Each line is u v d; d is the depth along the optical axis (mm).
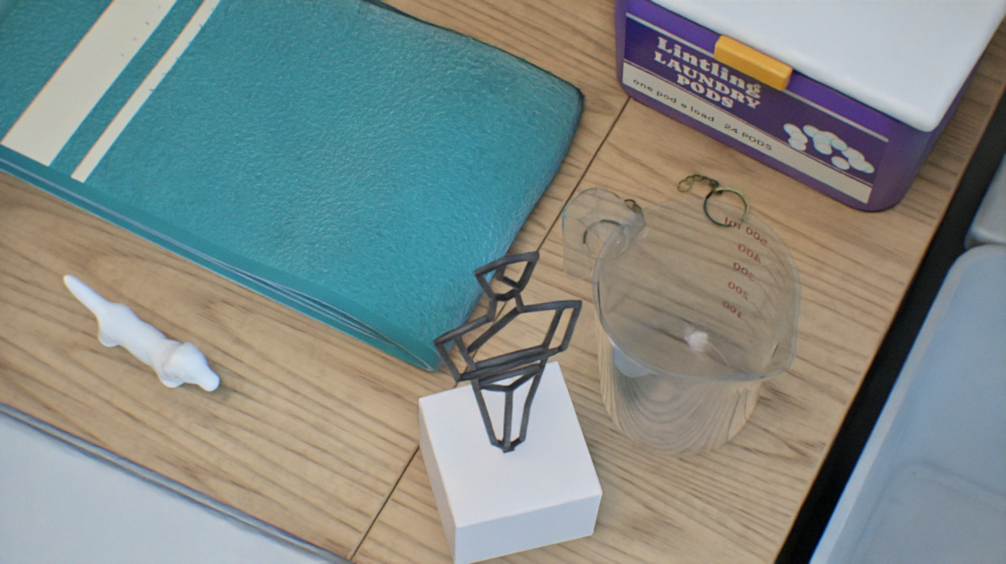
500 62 944
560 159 929
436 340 672
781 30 838
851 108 841
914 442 1285
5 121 933
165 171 916
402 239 883
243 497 854
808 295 902
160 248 921
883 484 1281
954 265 1055
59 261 918
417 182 899
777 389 877
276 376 885
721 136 935
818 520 1876
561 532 826
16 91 943
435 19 988
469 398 810
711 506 848
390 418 873
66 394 882
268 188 911
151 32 960
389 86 936
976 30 836
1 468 859
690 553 837
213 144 925
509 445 792
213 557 835
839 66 828
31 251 921
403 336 866
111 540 840
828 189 918
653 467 858
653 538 841
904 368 1023
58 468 859
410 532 844
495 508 784
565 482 792
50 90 943
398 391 880
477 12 990
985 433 1241
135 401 879
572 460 797
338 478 858
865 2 845
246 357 890
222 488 857
